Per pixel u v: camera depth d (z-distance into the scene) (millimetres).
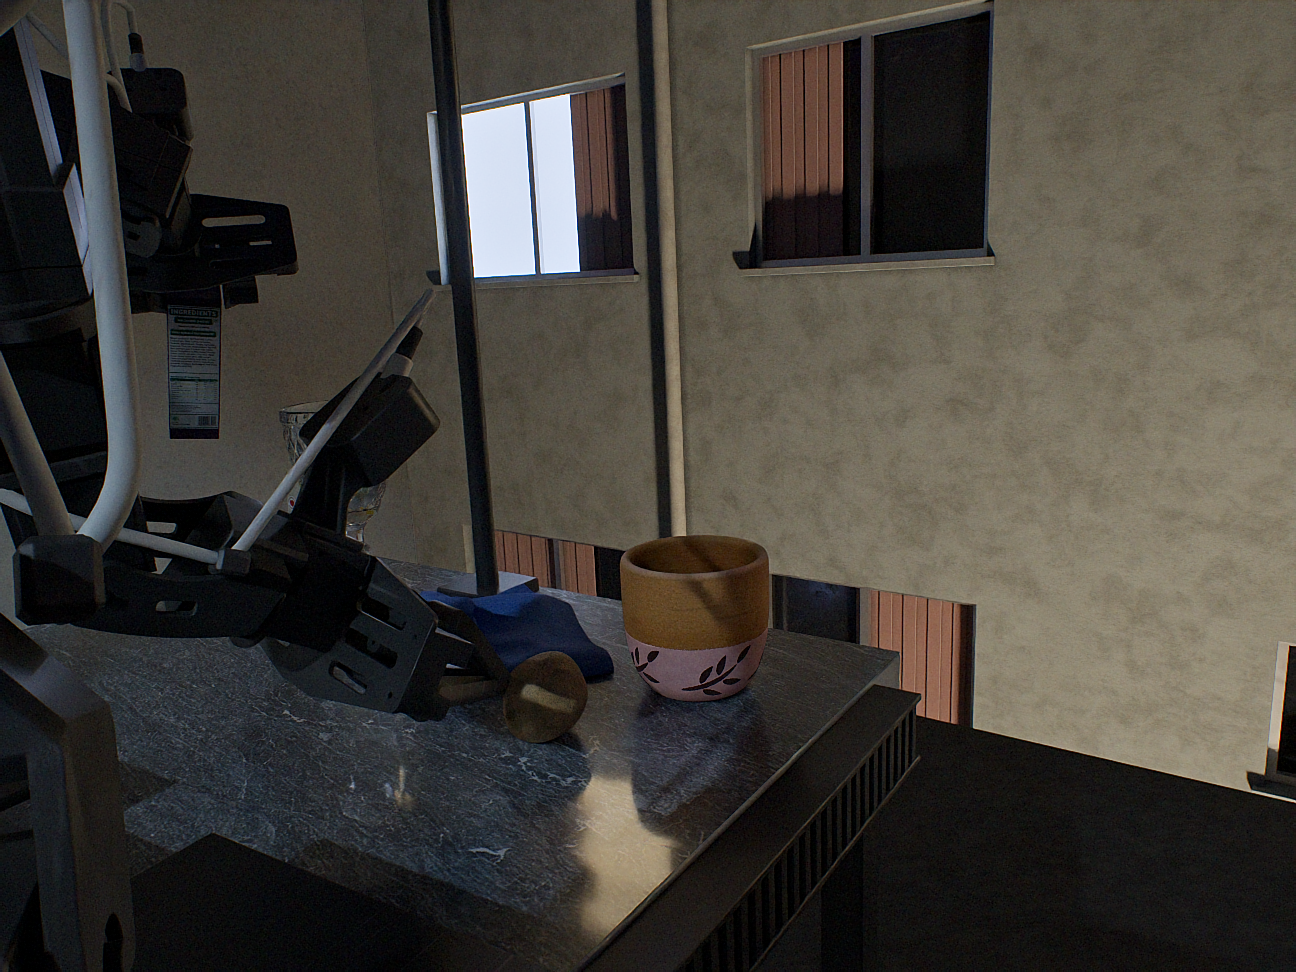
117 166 515
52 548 139
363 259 1152
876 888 665
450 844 438
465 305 731
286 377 1082
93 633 743
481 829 449
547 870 415
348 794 486
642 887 400
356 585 423
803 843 451
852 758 505
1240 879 1697
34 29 850
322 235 1104
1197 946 1537
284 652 442
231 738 554
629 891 398
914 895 1694
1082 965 1507
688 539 618
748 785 477
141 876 361
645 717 557
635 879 406
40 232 281
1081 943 1556
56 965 111
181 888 353
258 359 1052
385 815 465
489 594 755
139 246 573
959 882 1724
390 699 381
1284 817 1877
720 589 539
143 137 521
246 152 1020
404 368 434
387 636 397
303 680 424
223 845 379
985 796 2000
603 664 618
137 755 538
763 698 574
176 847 446
